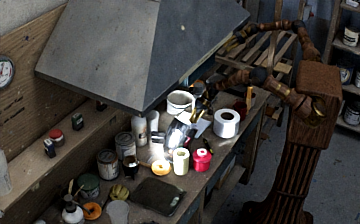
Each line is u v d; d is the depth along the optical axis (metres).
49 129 1.783
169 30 1.493
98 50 1.486
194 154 2.169
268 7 3.938
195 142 2.383
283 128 3.917
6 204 1.424
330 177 3.377
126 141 2.185
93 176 2.033
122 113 2.307
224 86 2.045
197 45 1.633
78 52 1.516
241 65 2.912
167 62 1.476
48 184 1.898
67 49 1.539
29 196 1.793
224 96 2.762
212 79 2.873
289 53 4.089
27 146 1.683
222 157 2.284
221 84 2.048
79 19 1.561
